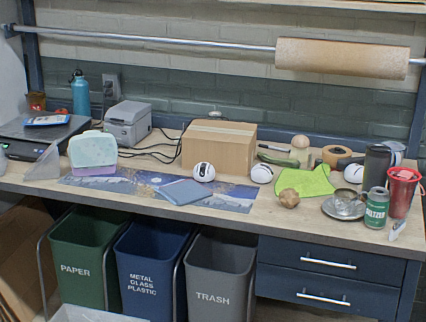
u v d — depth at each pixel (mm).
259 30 2206
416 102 2103
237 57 2279
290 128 2339
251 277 1985
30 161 2120
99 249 2147
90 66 2483
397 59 1881
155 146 2267
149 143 2294
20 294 2414
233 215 1781
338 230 1710
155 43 2351
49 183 1960
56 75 2552
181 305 2335
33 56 2494
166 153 2207
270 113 2333
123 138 2224
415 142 2164
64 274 2241
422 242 1657
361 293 1782
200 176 1993
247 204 1846
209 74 2341
